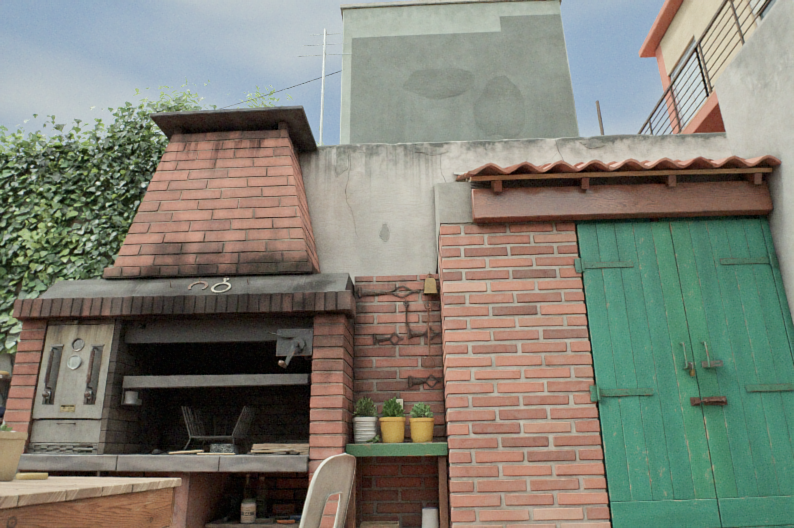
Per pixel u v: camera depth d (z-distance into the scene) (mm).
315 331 3206
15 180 4537
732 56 8209
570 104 7992
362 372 3565
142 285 3545
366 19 8690
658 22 10196
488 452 2943
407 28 8589
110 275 3625
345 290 3220
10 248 4310
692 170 3230
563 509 2831
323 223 4352
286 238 3706
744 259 3206
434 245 4242
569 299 3192
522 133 7875
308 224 4149
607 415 2972
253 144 4071
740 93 3520
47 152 4543
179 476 2985
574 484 2868
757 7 7579
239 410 3779
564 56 8271
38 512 1061
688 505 2799
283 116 4094
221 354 3913
